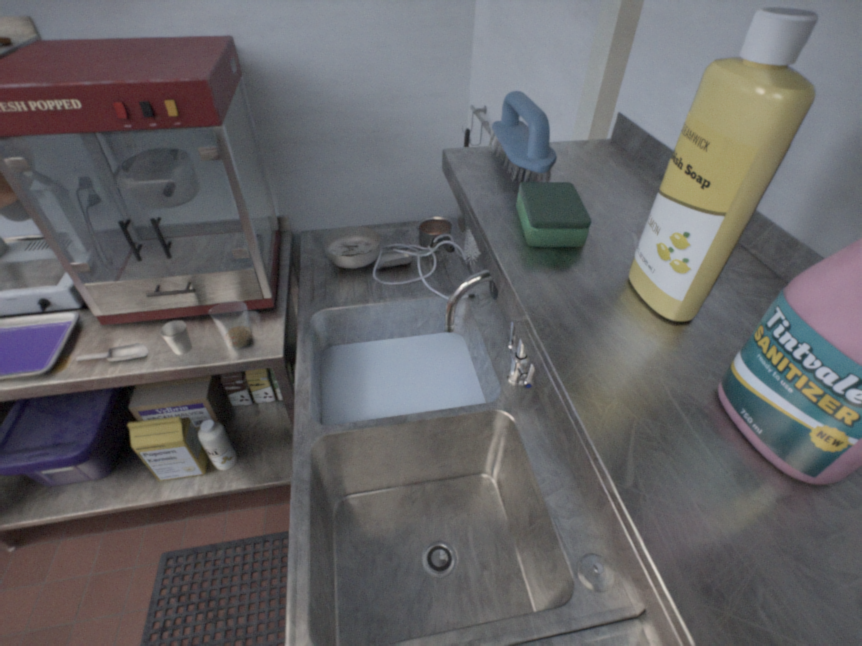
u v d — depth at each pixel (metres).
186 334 1.229
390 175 1.660
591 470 0.329
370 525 1.202
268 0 1.258
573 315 0.423
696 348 0.394
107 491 1.697
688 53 0.565
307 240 1.672
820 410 0.271
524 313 0.428
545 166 0.578
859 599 0.254
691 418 0.341
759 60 0.298
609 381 0.366
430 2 1.329
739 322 0.419
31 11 1.185
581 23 0.797
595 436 0.329
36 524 1.630
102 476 1.722
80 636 1.535
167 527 1.802
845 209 0.407
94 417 1.648
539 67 0.979
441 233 1.713
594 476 0.325
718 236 0.354
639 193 0.601
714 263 0.371
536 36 0.976
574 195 0.527
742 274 0.473
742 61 0.314
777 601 0.253
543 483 0.990
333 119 1.496
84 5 1.196
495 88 1.266
